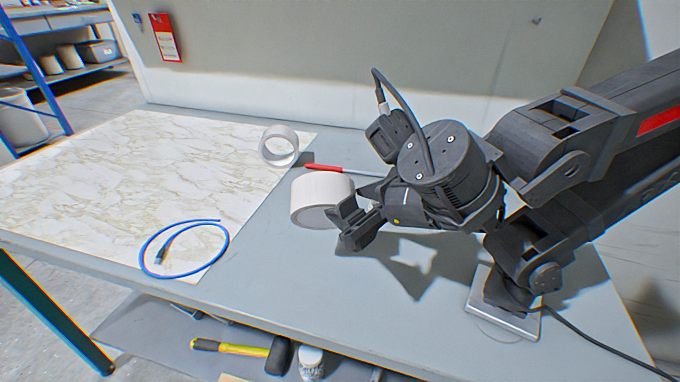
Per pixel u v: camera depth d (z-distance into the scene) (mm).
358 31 758
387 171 728
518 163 258
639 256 927
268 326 428
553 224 339
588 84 714
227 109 1014
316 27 782
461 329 410
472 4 660
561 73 685
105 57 3971
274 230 566
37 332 1239
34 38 3683
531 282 341
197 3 837
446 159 225
